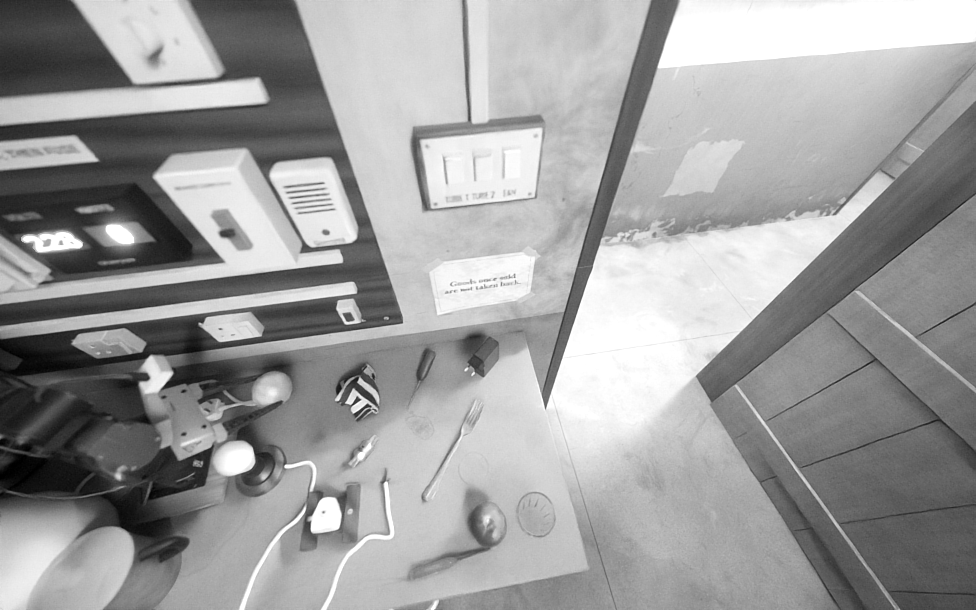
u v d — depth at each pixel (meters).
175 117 0.382
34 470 0.673
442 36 0.379
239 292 0.596
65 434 0.402
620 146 0.511
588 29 0.395
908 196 0.827
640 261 2.194
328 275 0.598
